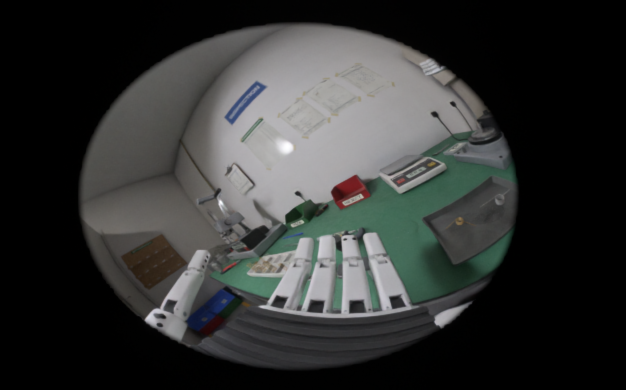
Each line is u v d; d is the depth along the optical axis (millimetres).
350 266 75
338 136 659
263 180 1005
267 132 806
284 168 887
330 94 541
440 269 79
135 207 1004
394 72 297
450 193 169
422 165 291
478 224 71
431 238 134
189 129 1127
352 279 58
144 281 556
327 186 826
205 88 753
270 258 431
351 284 54
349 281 57
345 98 526
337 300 136
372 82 405
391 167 421
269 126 779
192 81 546
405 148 538
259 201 1127
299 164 832
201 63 361
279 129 767
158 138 946
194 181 1500
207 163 1212
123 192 890
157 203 1328
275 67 514
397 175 355
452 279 53
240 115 814
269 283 278
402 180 320
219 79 680
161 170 1472
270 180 979
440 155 320
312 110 632
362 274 61
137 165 959
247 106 755
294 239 532
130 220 865
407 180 308
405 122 467
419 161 315
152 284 616
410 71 235
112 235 522
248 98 717
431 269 90
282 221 1127
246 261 571
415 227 183
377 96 451
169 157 1397
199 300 910
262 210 1164
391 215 274
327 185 823
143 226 1000
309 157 785
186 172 1518
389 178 376
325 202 883
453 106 237
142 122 558
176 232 1355
